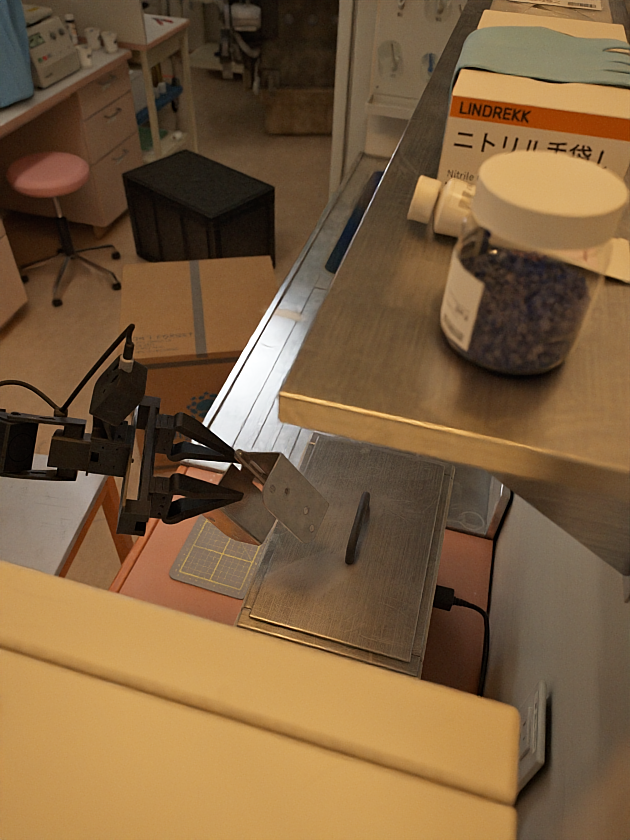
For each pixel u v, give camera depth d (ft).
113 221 11.179
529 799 1.796
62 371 8.443
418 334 1.100
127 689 1.012
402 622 2.192
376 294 1.181
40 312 9.337
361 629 2.168
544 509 1.271
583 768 1.437
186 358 6.194
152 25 10.809
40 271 10.095
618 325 1.142
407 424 0.951
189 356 6.183
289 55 13.040
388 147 6.826
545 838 1.587
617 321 1.151
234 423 3.998
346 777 0.933
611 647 1.431
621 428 0.956
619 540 1.274
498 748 0.969
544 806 1.651
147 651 1.054
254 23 11.971
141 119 13.346
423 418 0.954
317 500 2.123
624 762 1.229
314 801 0.909
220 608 3.105
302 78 13.376
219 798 0.907
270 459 2.072
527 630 2.279
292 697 1.011
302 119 14.075
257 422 4.022
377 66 6.281
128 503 1.817
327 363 1.035
